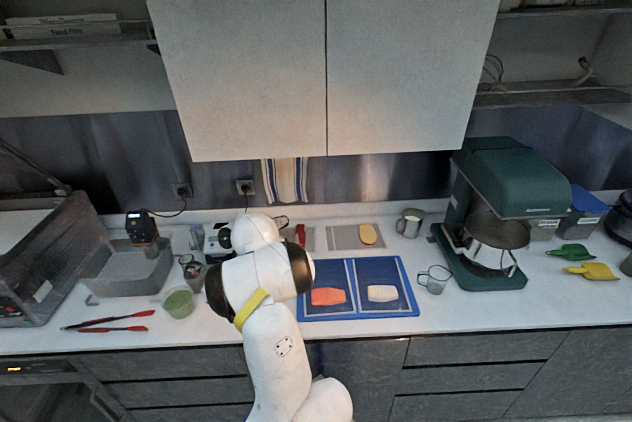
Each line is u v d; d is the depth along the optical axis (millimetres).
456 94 930
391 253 1383
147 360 1144
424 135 1005
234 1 776
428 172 1478
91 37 944
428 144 1025
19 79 1182
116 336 1103
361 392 1355
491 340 1137
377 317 1115
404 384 1323
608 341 1167
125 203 1528
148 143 1347
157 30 808
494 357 1211
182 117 946
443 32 832
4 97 1219
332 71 881
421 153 1417
